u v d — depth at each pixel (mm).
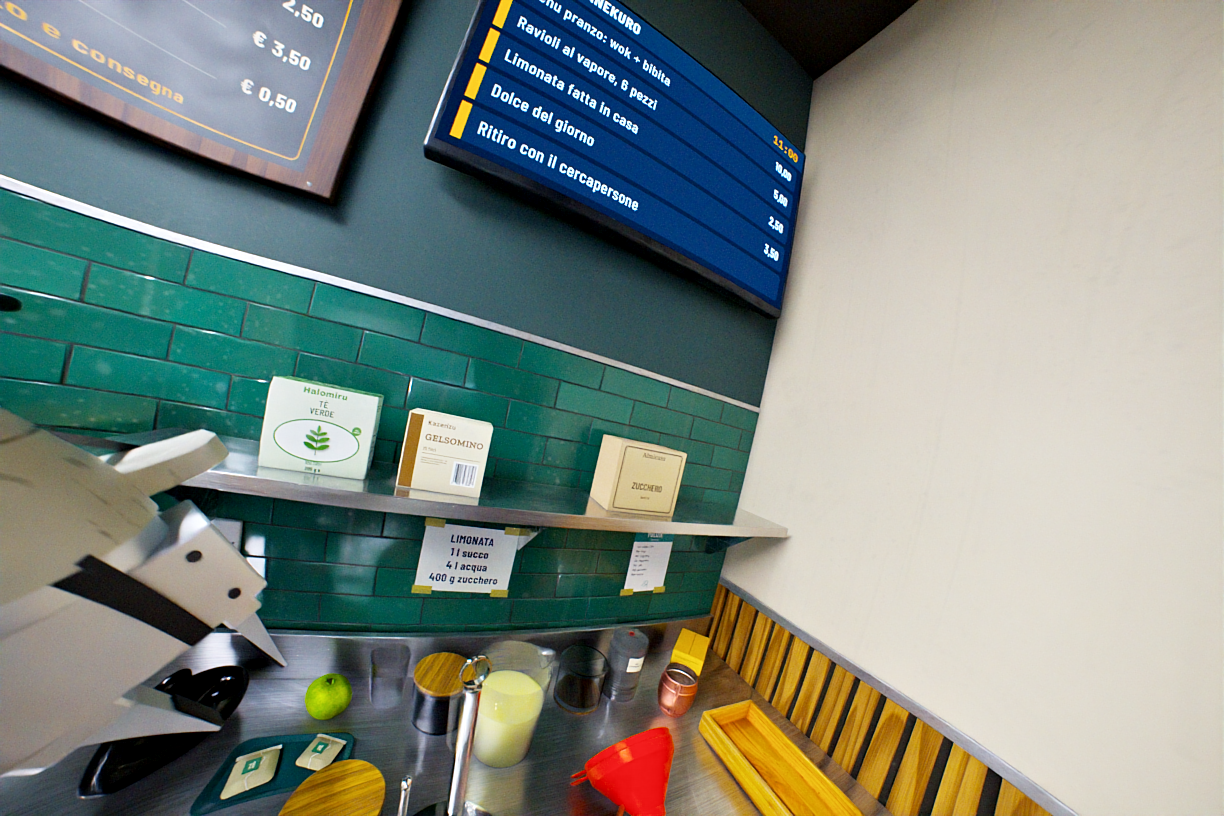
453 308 665
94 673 123
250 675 525
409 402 645
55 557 109
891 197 803
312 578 590
